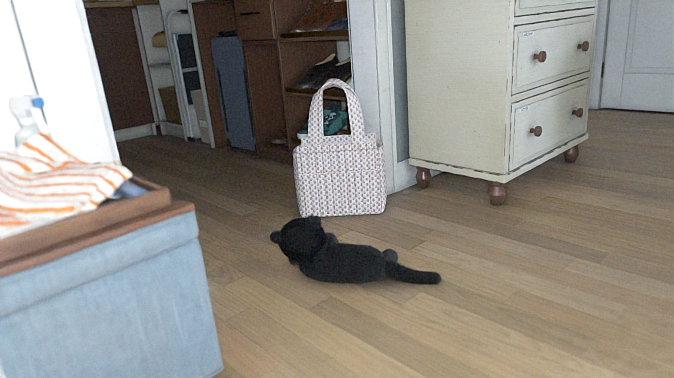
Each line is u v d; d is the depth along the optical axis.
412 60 1.842
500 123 1.650
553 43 1.753
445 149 1.847
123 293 0.803
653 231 1.489
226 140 2.924
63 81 1.057
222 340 1.143
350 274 1.303
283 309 1.246
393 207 1.840
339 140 1.852
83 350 0.773
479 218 1.683
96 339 0.785
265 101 2.600
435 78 1.790
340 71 2.206
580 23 1.875
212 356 0.957
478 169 1.766
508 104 1.625
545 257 1.391
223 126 2.961
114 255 0.777
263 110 2.602
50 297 0.731
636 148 2.296
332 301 1.263
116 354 0.813
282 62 2.278
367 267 1.300
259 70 2.538
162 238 0.832
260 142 2.628
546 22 1.694
